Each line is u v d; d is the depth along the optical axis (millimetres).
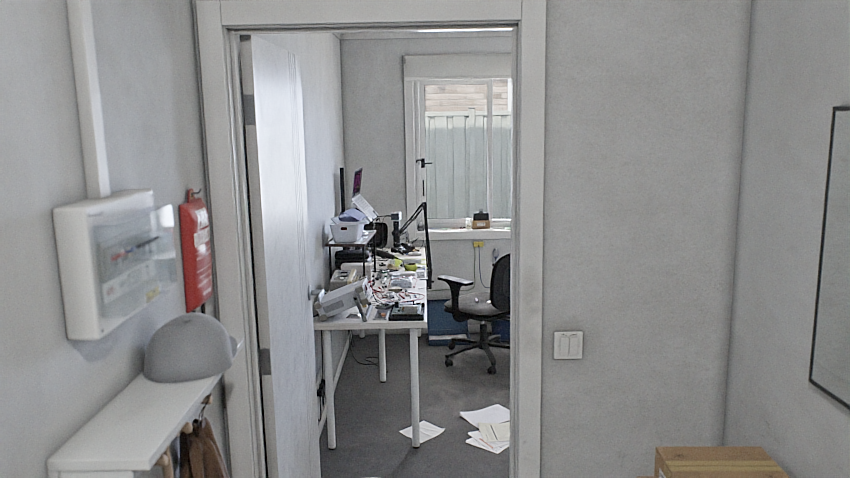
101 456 1141
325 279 4302
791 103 1706
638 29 1917
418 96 5435
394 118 5377
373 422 4067
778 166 1775
